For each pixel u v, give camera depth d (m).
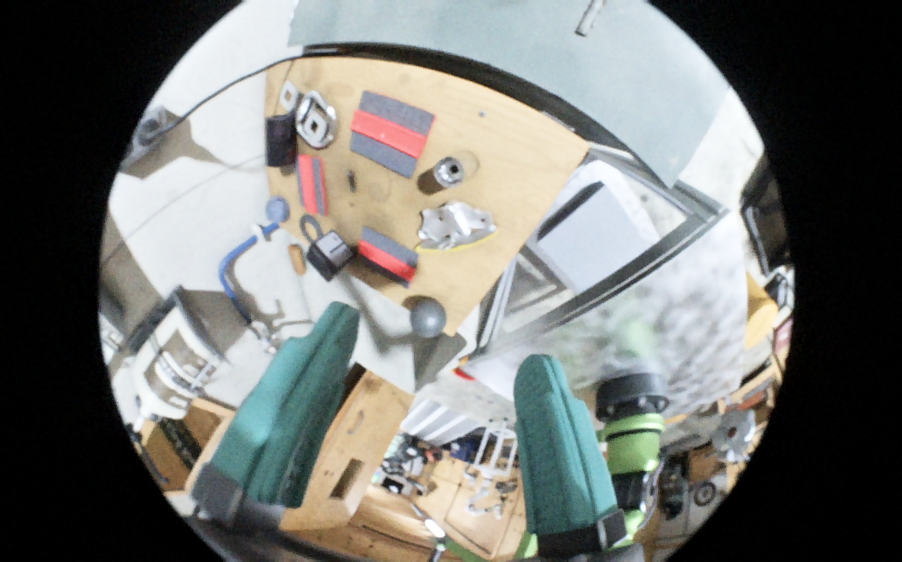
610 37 0.060
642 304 0.213
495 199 0.211
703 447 1.682
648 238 0.699
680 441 1.801
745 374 0.661
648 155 0.113
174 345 0.159
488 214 0.217
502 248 0.245
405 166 0.218
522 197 0.199
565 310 0.310
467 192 0.218
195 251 0.227
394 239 0.299
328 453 1.073
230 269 0.336
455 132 0.180
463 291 0.313
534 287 1.313
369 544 1.095
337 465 1.145
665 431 1.768
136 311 0.106
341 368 0.072
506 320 1.592
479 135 0.174
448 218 0.238
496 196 0.209
